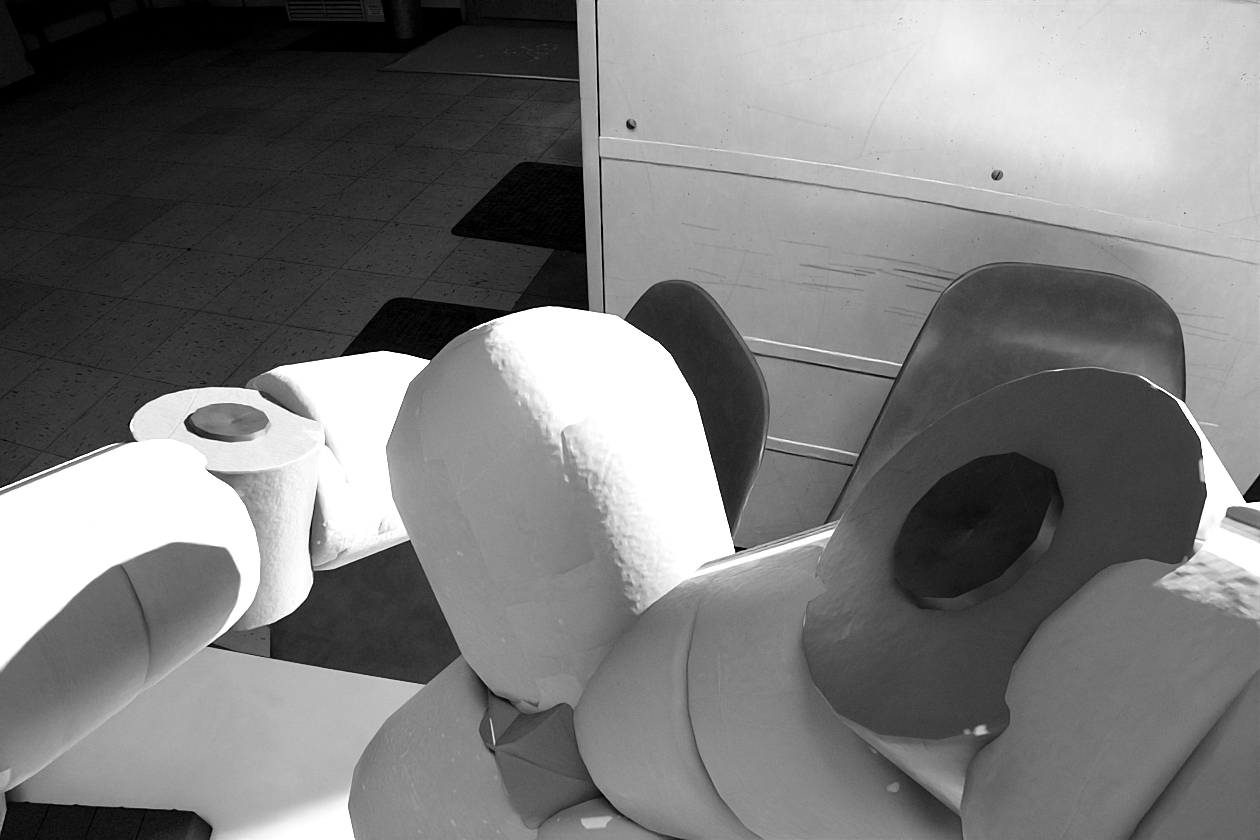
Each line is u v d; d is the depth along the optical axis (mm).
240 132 3131
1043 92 674
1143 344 713
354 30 4354
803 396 1000
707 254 897
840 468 1066
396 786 56
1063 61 650
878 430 775
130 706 448
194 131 3168
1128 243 744
